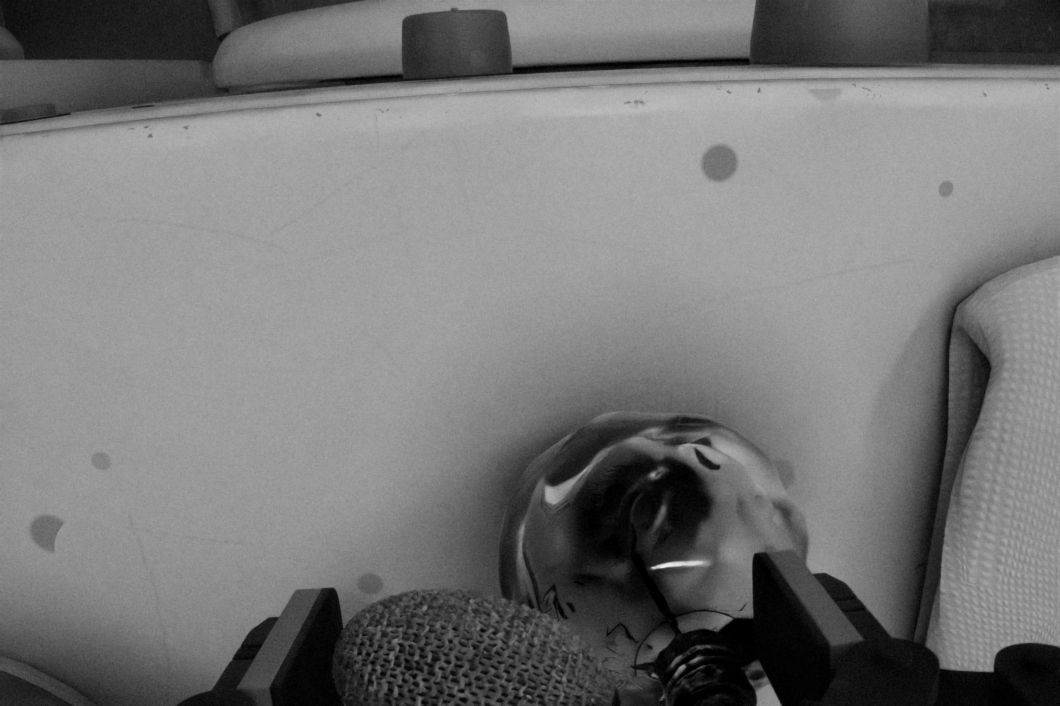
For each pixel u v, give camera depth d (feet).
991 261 0.642
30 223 0.573
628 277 0.623
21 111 0.814
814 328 0.649
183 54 3.490
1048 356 0.604
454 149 0.581
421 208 0.594
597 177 0.596
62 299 0.594
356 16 1.384
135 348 0.612
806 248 0.626
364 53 1.366
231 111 0.581
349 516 0.674
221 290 0.602
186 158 0.568
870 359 0.663
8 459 0.634
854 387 0.670
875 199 0.617
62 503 0.651
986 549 0.666
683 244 0.618
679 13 1.311
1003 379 0.612
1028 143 0.610
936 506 0.719
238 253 0.594
